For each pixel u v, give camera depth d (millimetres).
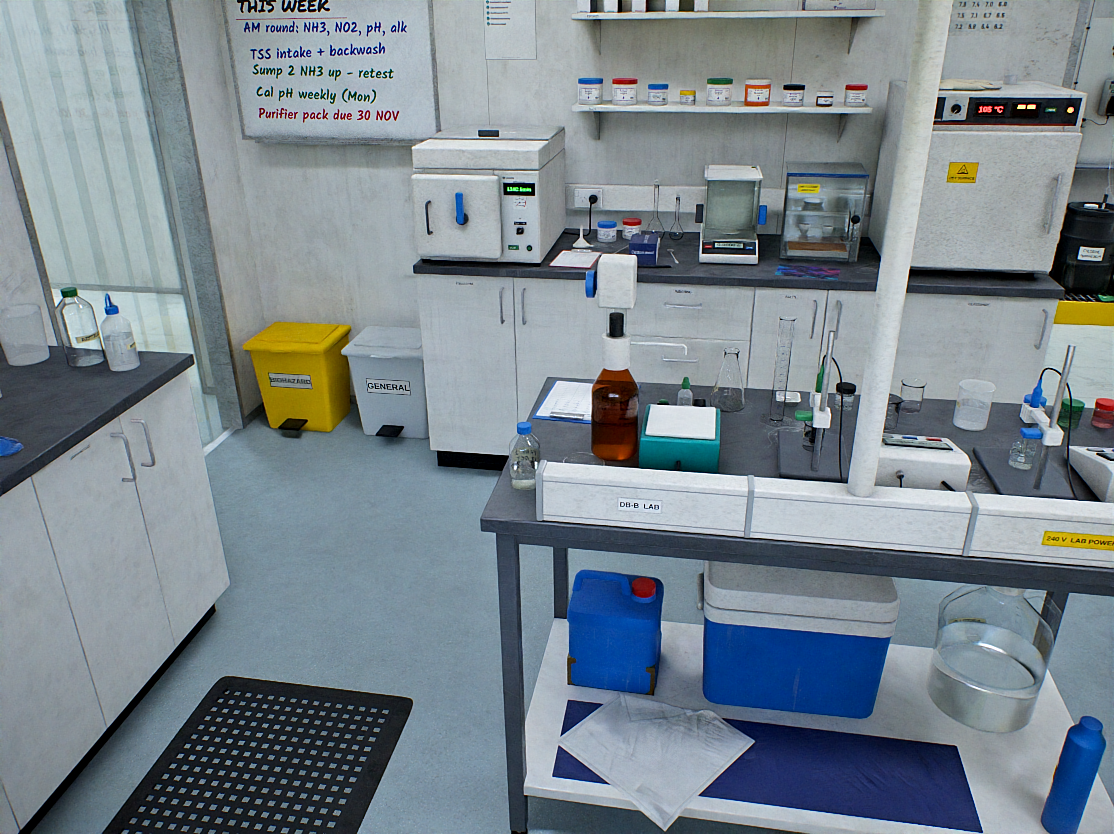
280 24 3616
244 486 3598
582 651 2213
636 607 2172
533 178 3083
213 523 2678
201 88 3590
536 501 1626
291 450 3884
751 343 3198
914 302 3036
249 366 4110
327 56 3637
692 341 3234
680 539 1602
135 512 2300
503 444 3556
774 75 3387
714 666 2149
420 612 2839
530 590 2939
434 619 2806
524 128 3475
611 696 2234
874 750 2062
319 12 3569
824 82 3367
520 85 3565
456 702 2472
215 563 2703
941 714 2165
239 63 3713
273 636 2740
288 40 3637
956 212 2923
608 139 3594
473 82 3592
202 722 2402
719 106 3271
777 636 2075
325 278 4075
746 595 2037
